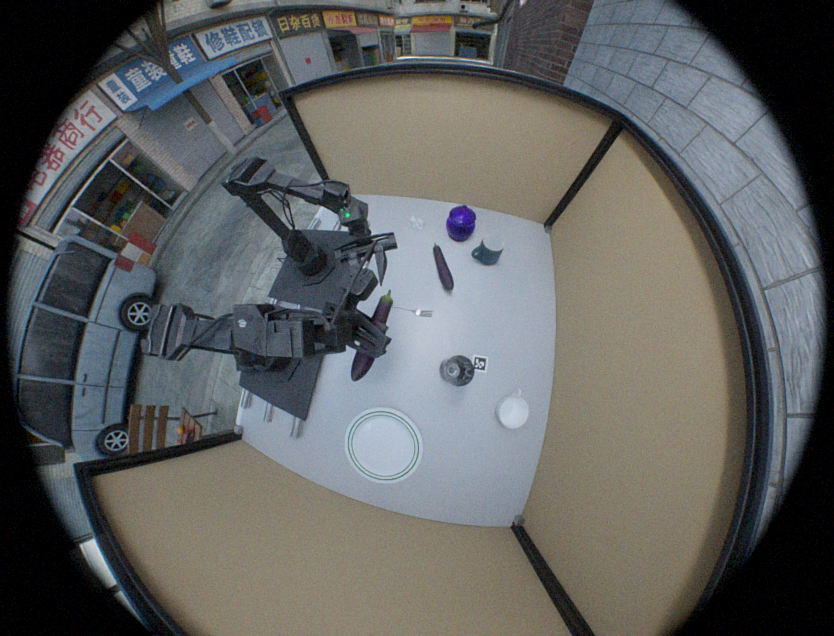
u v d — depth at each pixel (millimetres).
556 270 651
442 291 661
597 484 241
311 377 556
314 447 520
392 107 421
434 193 765
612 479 213
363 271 261
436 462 499
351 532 326
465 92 341
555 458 408
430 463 499
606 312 372
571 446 369
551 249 701
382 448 512
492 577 221
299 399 536
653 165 189
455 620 121
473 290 657
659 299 219
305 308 669
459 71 275
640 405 221
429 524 416
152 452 193
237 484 315
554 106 295
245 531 200
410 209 789
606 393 319
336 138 547
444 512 444
